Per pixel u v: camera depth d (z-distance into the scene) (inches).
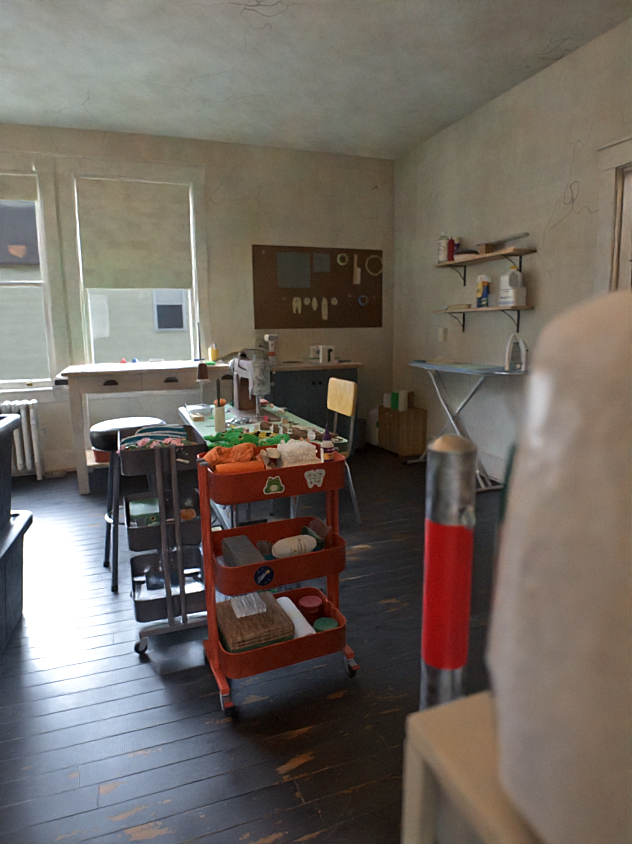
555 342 11.73
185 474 169.29
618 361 9.83
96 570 101.13
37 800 50.00
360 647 75.54
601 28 108.52
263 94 141.28
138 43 113.42
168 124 160.51
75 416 145.44
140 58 119.99
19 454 161.81
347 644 76.33
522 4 100.69
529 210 136.62
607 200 113.43
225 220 181.42
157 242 174.76
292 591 76.49
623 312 10.41
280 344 195.52
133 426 91.12
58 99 139.78
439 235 176.00
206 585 65.45
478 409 163.81
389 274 206.65
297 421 95.44
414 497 142.88
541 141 130.48
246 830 47.09
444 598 25.90
